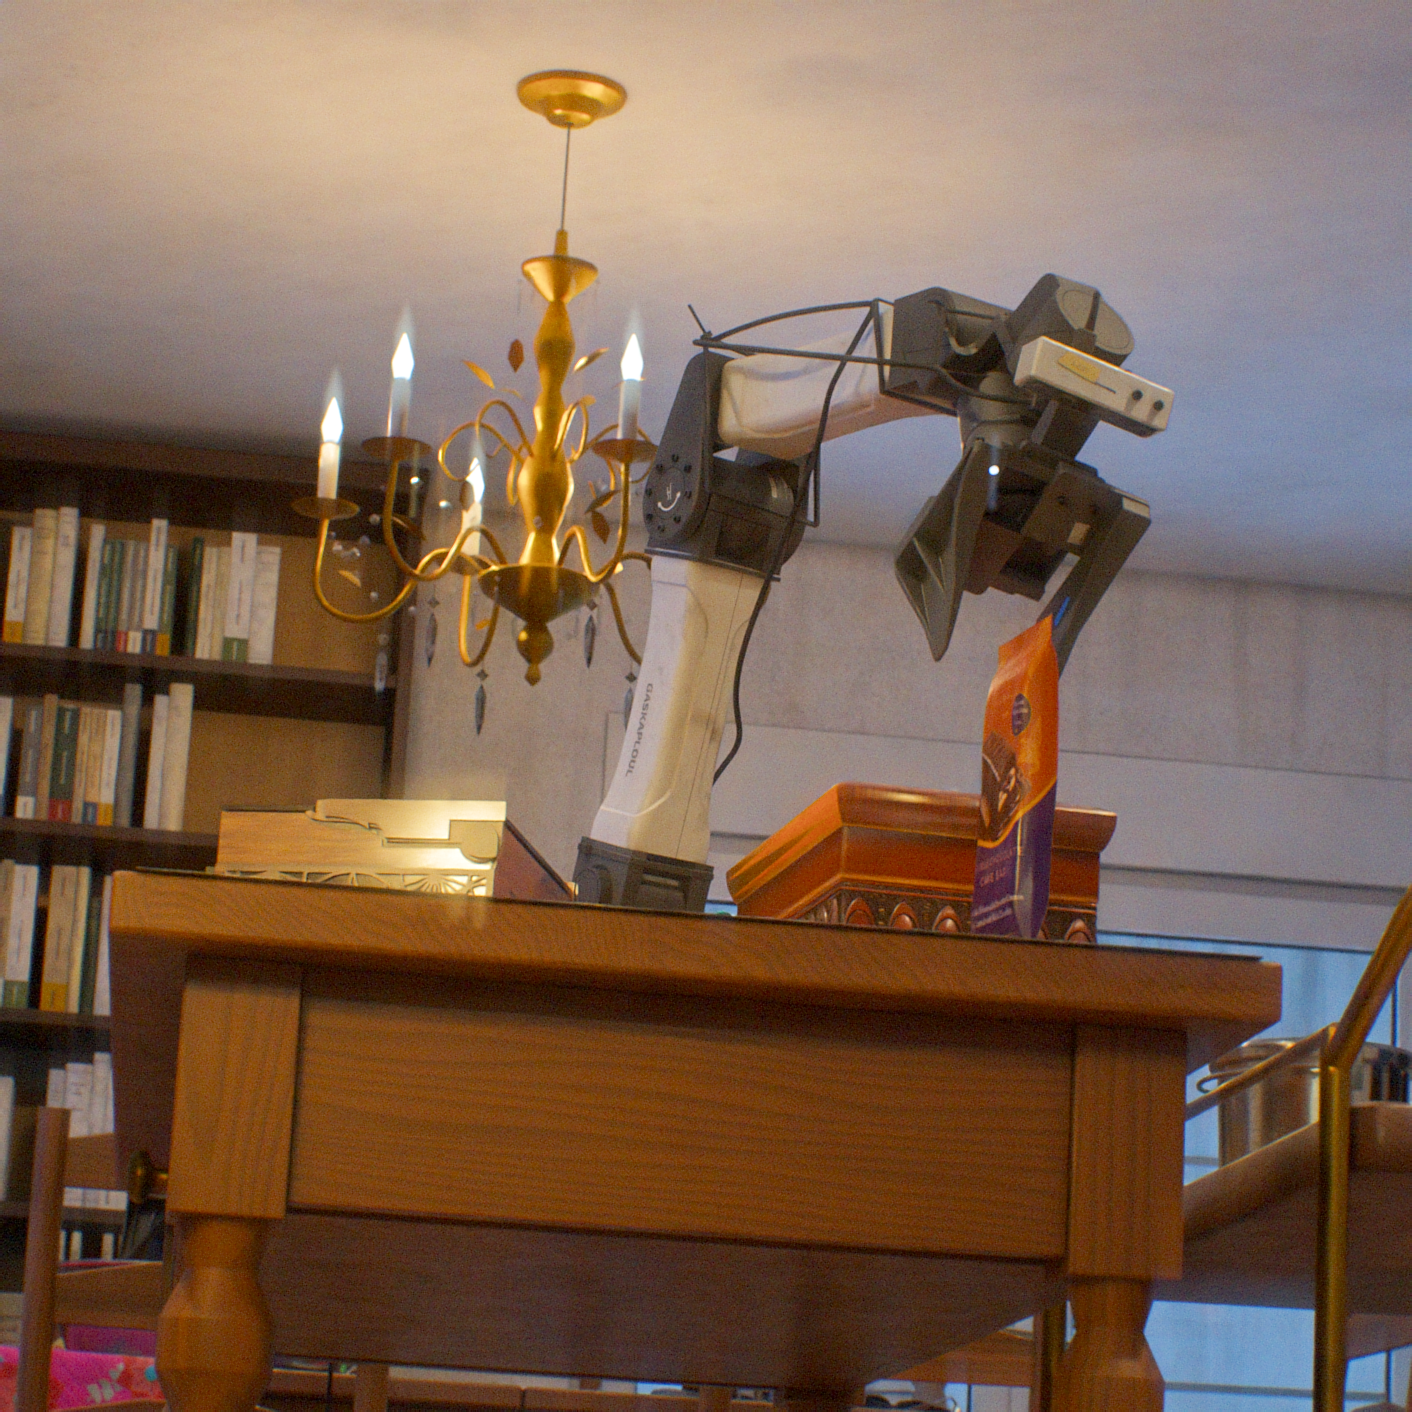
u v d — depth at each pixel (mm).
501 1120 2009
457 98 5343
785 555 2610
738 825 7104
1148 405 2270
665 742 2574
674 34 5104
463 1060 2014
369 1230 2084
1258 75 5127
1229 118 5269
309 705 6920
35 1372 4035
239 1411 1963
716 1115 2026
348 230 5843
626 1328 2529
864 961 2007
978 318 2396
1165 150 5389
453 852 2209
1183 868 7204
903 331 2416
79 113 5452
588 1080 2021
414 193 5687
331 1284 2364
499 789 7061
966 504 2257
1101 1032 2057
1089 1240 2030
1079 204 5597
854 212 5673
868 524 7131
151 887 1964
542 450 5151
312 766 7006
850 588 7245
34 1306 4044
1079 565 2303
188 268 6030
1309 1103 2709
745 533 2585
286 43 5190
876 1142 2034
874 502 7003
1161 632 7311
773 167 5525
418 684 7086
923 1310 2331
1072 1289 2046
